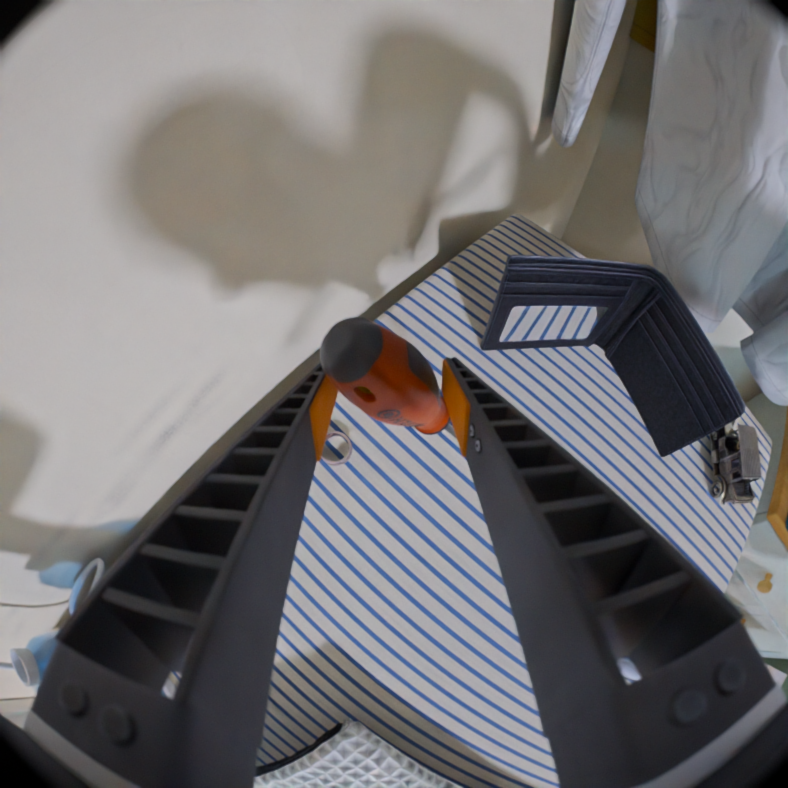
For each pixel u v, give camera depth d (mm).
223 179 121
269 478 54
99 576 171
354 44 106
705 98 107
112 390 140
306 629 176
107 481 167
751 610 336
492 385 242
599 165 459
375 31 105
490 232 308
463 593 187
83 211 78
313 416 84
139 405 162
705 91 103
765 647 321
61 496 135
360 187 188
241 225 147
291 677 161
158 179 97
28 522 113
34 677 57
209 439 237
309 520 205
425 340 257
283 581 53
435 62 143
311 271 211
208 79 80
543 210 453
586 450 222
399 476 217
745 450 176
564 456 60
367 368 90
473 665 167
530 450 64
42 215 63
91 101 50
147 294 129
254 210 147
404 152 190
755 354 185
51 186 59
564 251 300
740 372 472
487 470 69
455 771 129
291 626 177
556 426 230
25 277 70
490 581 189
